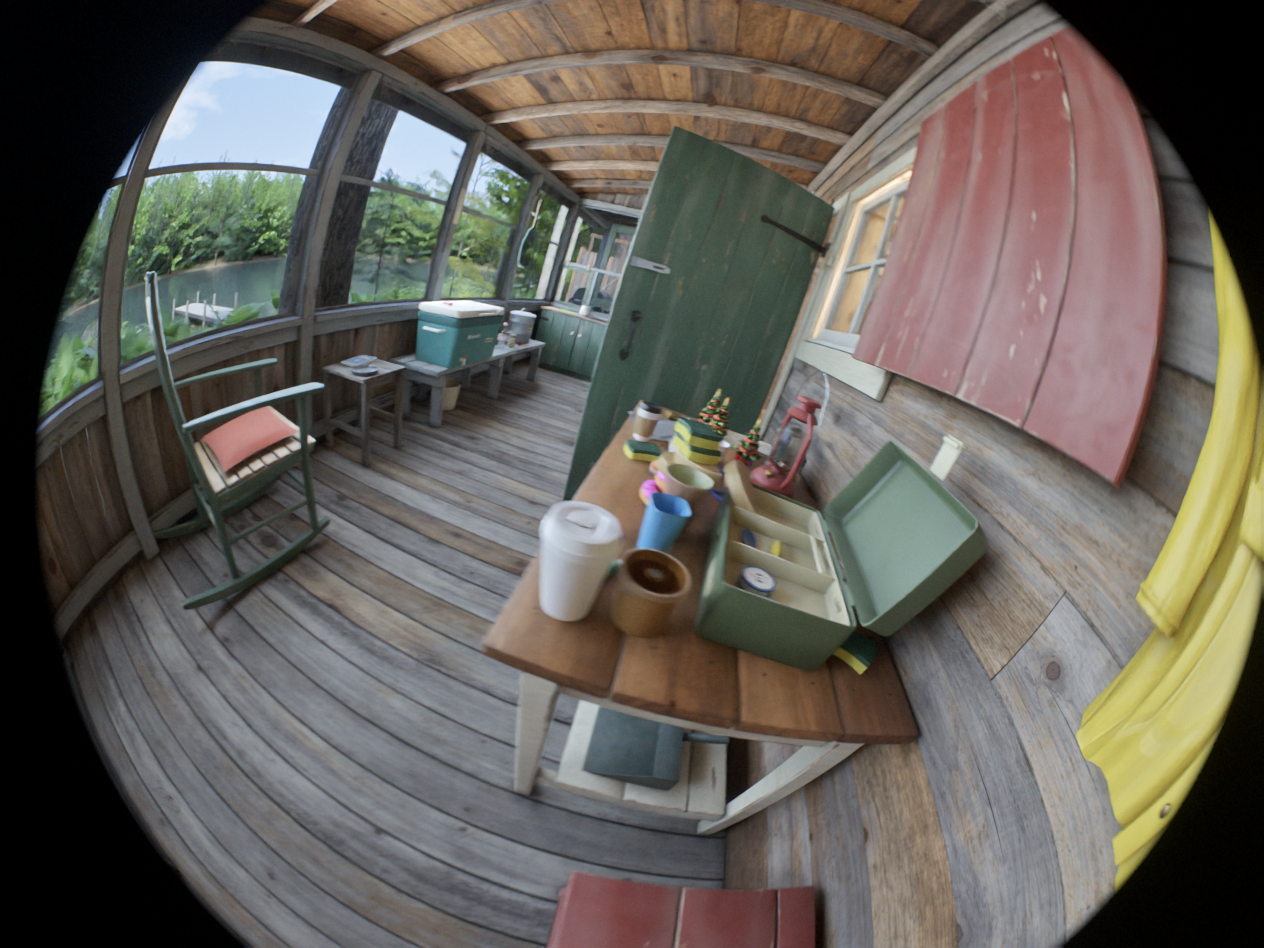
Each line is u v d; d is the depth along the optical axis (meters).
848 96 1.060
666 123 1.941
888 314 0.746
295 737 0.560
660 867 0.653
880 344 0.763
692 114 1.657
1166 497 0.131
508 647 0.402
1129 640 0.144
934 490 0.543
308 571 1.045
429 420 2.345
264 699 0.581
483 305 2.475
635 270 1.564
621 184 3.318
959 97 0.362
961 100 0.359
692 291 1.672
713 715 0.400
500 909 0.436
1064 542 0.294
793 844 0.530
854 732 0.406
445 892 0.422
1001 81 0.197
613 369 1.779
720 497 0.915
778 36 0.798
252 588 0.837
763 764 0.828
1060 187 0.187
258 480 0.831
